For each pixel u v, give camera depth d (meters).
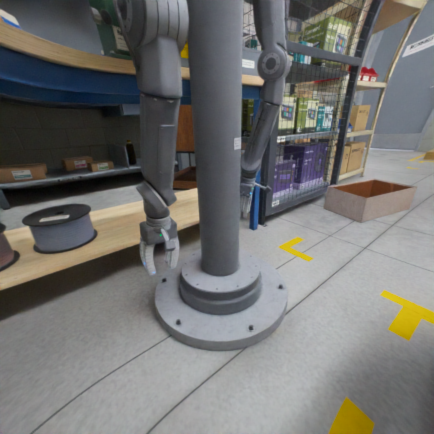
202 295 0.806
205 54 0.585
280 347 0.748
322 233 1.463
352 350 0.733
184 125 1.916
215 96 0.620
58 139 2.626
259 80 1.131
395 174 2.849
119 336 0.799
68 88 0.712
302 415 0.582
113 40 0.732
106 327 0.836
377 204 1.596
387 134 4.814
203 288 0.802
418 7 2.184
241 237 1.435
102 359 0.724
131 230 1.128
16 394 0.673
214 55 0.583
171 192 0.570
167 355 0.731
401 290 0.978
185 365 0.700
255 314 0.814
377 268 1.118
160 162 0.507
